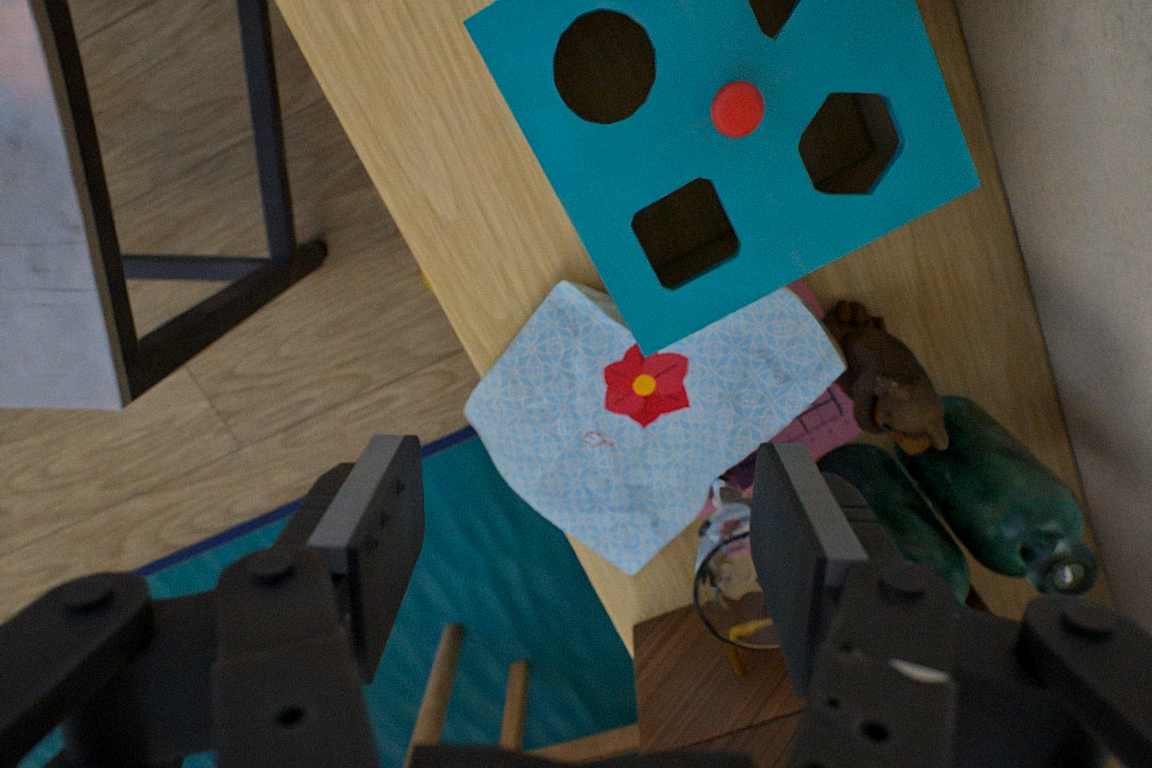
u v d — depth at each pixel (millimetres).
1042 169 439
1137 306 401
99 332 613
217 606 89
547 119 360
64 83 560
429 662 1382
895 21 343
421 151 490
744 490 571
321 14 462
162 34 1019
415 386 1194
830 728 68
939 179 367
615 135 362
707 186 487
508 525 1278
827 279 516
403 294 1141
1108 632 86
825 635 103
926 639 87
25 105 552
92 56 1031
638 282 387
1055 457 561
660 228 497
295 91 1043
